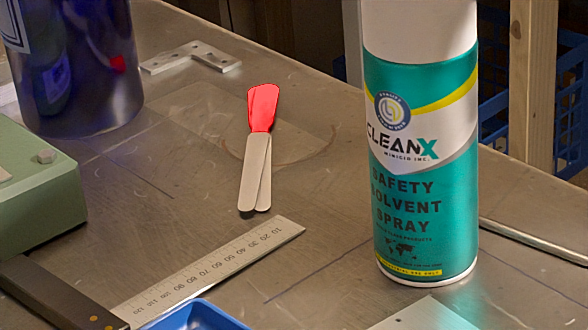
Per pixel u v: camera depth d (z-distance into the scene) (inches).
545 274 27.62
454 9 24.10
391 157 25.96
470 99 25.48
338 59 88.81
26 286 28.09
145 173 32.93
